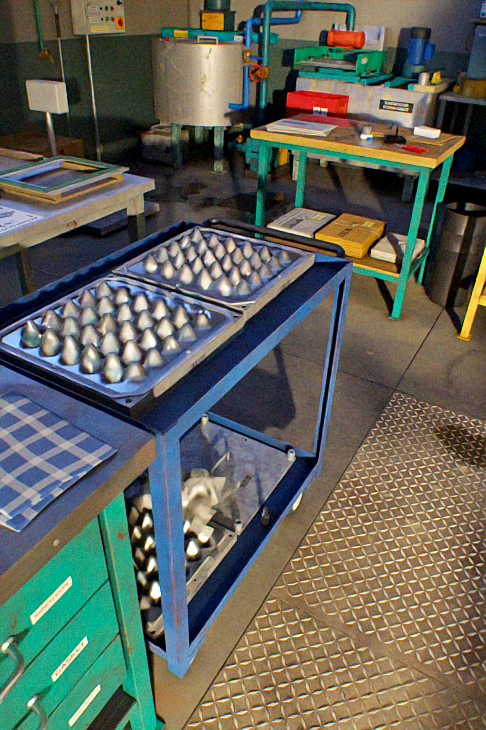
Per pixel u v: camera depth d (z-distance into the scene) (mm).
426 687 1283
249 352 1024
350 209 4182
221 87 4512
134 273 1201
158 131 5044
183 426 826
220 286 1160
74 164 1702
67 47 4203
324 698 1258
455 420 2123
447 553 1608
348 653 1349
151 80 5128
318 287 1260
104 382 874
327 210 4142
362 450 1968
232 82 4521
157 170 4922
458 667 1325
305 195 4435
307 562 1571
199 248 1321
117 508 764
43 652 722
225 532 1430
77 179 1526
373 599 1477
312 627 1406
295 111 4170
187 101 4576
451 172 4438
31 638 688
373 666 1324
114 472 658
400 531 1672
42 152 3573
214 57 4373
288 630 1395
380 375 2357
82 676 839
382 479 1849
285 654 1344
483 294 2509
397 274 2661
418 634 1395
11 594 557
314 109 4089
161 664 1311
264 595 1477
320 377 2331
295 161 4694
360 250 2764
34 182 1593
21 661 628
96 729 1003
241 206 4154
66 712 825
